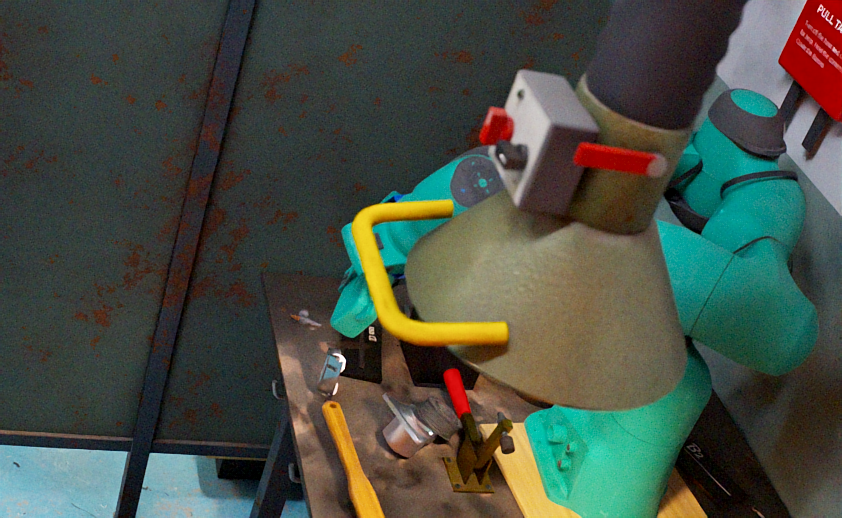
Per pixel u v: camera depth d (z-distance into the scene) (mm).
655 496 1492
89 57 1747
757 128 1547
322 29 1810
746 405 1789
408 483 1469
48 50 1725
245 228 1997
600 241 979
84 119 1806
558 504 1502
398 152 1977
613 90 931
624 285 988
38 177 1847
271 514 1948
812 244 1684
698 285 1328
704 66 912
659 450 1436
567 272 977
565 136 923
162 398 2180
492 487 1502
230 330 2121
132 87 1793
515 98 981
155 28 1745
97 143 1836
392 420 1500
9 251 1915
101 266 1975
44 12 1689
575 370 976
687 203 1644
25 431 2151
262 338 2149
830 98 1618
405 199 1402
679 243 1349
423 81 1906
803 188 1716
